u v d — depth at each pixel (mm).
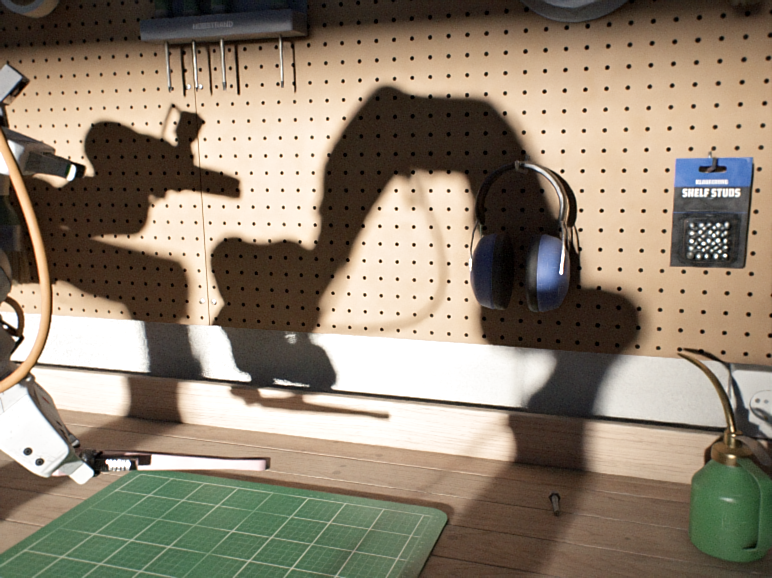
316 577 771
